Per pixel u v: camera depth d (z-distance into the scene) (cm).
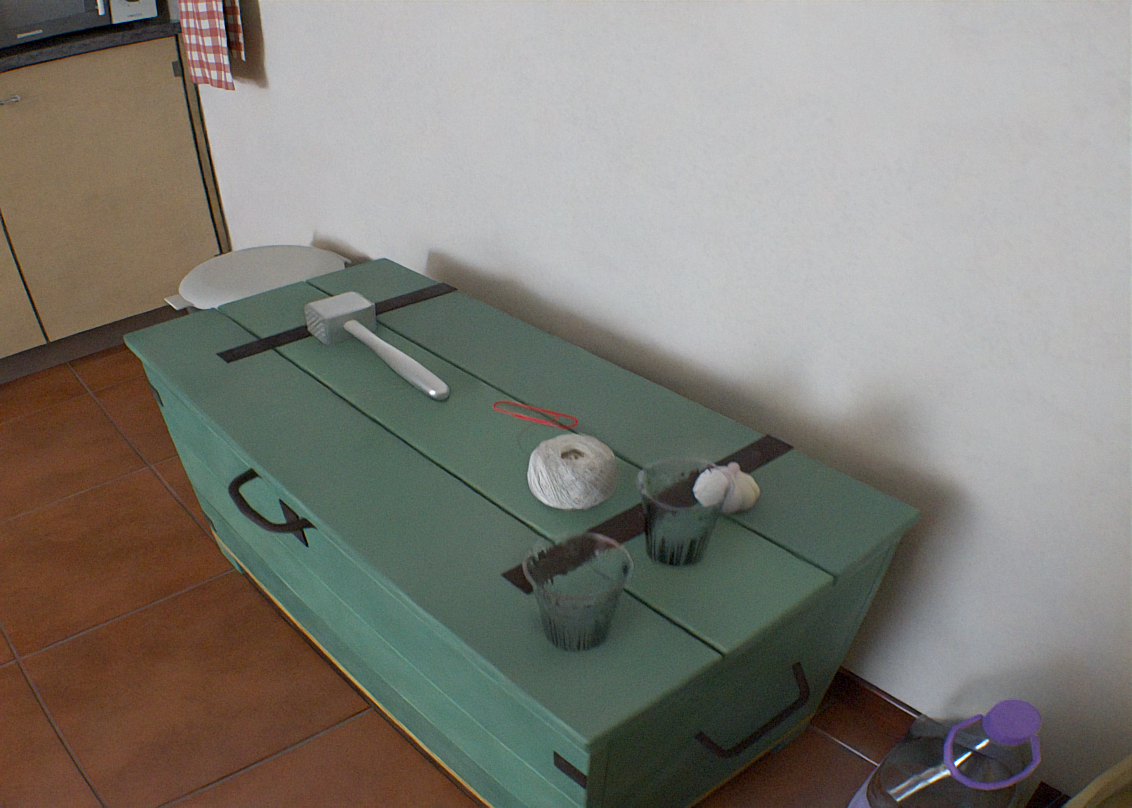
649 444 82.8
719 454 81.2
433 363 96.9
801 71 69.4
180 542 135.9
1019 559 76.4
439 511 74.2
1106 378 61.9
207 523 140.3
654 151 87.1
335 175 141.7
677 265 93.1
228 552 128.0
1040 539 73.5
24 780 91.7
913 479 82.4
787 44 68.9
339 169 139.6
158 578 128.2
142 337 103.7
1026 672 81.1
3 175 152.3
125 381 182.0
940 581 85.5
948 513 80.9
